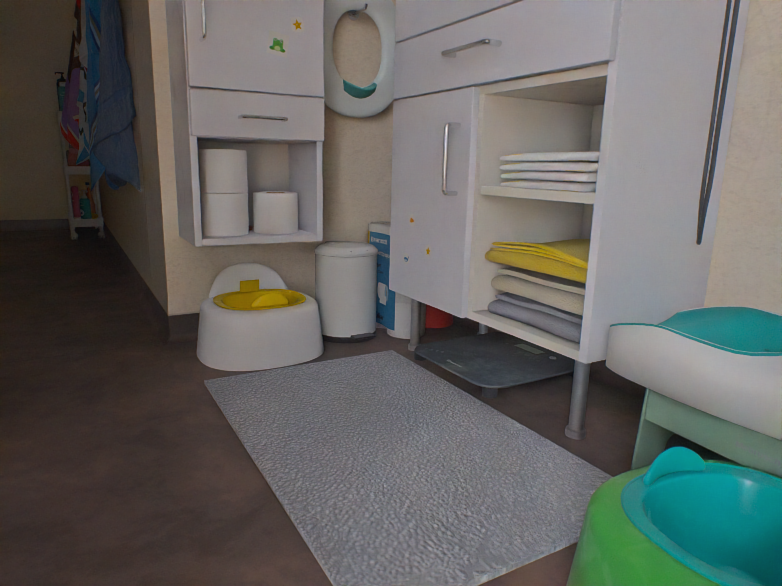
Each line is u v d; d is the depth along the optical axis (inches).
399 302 58.15
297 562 25.42
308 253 61.54
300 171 55.37
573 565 22.76
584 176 34.31
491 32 38.63
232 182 49.67
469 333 61.26
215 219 49.67
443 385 45.53
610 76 31.51
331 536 26.70
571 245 40.61
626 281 35.21
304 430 37.30
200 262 56.01
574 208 47.83
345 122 60.61
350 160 61.79
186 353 52.89
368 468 32.78
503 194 40.29
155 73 50.68
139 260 75.00
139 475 32.18
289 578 24.43
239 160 49.86
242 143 55.39
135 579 24.18
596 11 31.11
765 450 26.69
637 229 34.73
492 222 43.70
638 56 31.74
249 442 35.54
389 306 58.94
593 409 42.42
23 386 44.41
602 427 39.47
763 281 36.68
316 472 32.24
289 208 52.70
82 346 54.24
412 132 48.36
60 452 34.52
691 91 34.63
